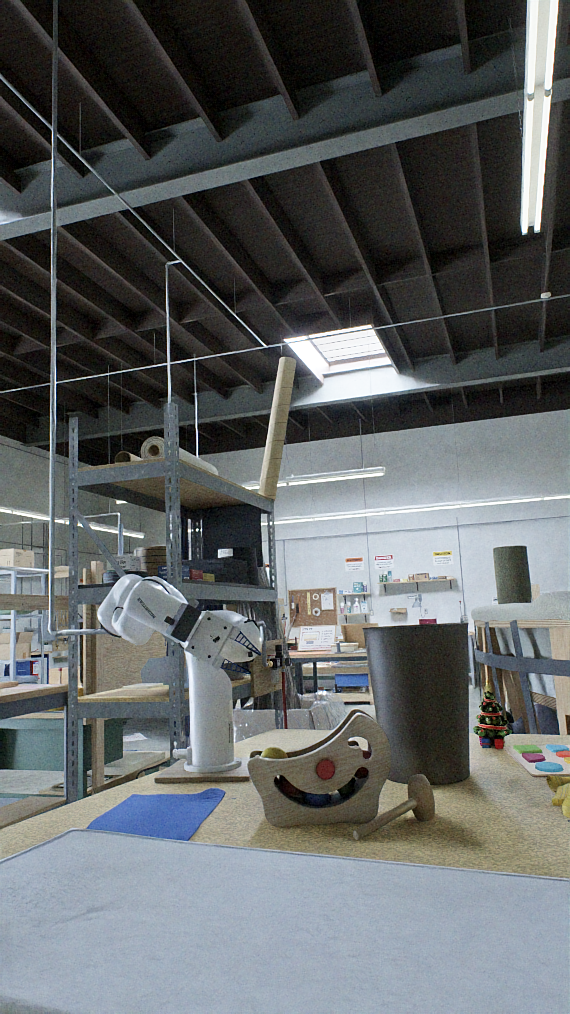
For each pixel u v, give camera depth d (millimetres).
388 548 12910
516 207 6968
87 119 5500
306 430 13667
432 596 12549
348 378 11041
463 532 12529
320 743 1192
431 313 9337
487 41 4766
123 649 4946
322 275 8156
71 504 3009
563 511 12053
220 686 1547
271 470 4000
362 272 8011
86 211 5727
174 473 2874
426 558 12671
